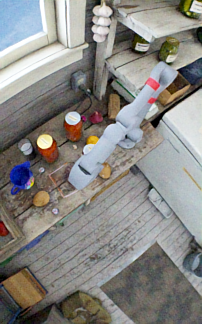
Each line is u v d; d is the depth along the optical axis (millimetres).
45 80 794
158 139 1051
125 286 1588
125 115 668
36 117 986
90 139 966
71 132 909
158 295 1572
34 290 1351
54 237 1683
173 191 1494
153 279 1622
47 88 851
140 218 1790
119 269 1636
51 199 918
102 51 750
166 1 568
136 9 514
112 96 1054
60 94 959
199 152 985
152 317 1495
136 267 1649
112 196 1831
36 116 979
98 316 1478
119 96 1114
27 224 873
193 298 1565
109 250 1686
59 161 974
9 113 810
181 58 831
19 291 1331
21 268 1567
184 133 1009
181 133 1014
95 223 1749
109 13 514
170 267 1663
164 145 1234
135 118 666
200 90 1121
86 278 1594
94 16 570
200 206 1268
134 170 1837
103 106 1084
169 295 1573
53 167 963
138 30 529
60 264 1615
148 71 776
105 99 1100
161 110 1110
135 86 744
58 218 895
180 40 884
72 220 1741
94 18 567
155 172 1569
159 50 832
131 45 823
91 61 880
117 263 1654
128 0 535
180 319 1489
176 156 1191
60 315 1379
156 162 1458
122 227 1755
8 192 909
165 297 1568
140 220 1785
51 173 915
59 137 1011
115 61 778
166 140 1182
